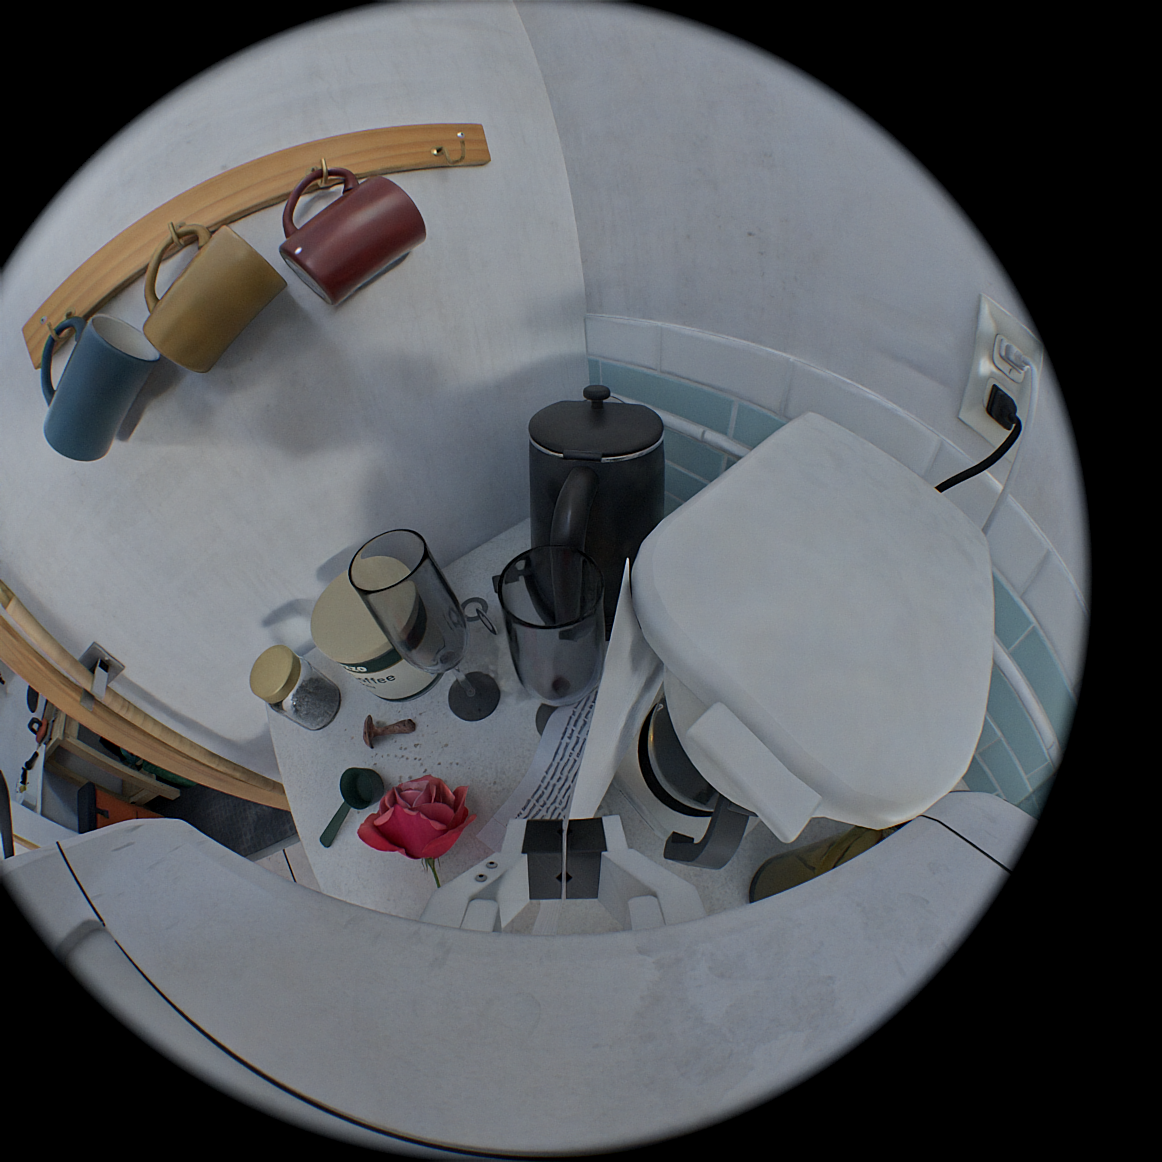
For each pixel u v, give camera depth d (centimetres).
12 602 10.0
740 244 16.7
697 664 8.3
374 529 40.7
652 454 24.7
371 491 37.6
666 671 14.8
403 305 26.9
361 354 27.9
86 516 17.3
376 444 34.7
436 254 24.8
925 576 7.2
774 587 9.0
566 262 31.5
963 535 7.2
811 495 11.3
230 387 22.3
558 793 26.7
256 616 36.8
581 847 6.4
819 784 5.2
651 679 20.6
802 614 8.1
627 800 25.1
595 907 20.0
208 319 13.6
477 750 32.0
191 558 28.0
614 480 25.1
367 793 29.8
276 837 97.0
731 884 18.0
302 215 15.7
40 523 12.8
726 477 12.9
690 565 10.3
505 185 21.7
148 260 9.0
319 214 13.7
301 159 10.6
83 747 61.1
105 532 19.6
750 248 16.2
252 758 48.9
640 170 16.9
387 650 29.3
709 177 13.0
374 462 35.8
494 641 40.3
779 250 14.2
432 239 23.4
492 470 45.6
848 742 5.4
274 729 36.2
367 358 28.5
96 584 20.6
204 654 34.2
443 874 24.0
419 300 27.3
